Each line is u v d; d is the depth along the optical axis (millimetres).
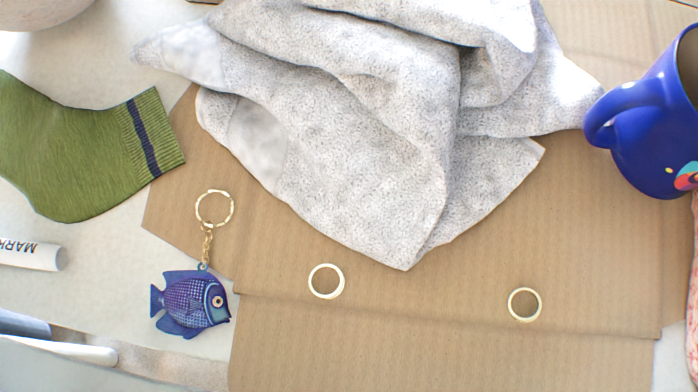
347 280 327
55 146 343
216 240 336
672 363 306
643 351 307
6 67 385
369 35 314
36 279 333
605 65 368
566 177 343
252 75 341
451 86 306
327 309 322
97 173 347
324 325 319
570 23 379
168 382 326
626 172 335
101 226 343
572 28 377
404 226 307
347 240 317
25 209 348
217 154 353
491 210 333
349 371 311
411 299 322
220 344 319
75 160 345
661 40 375
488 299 321
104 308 327
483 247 331
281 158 341
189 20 389
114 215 345
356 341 316
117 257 337
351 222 312
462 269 327
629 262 324
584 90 324
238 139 340
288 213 340
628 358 306
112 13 395
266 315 321
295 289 326
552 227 333
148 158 347
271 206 342
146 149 349
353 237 313
